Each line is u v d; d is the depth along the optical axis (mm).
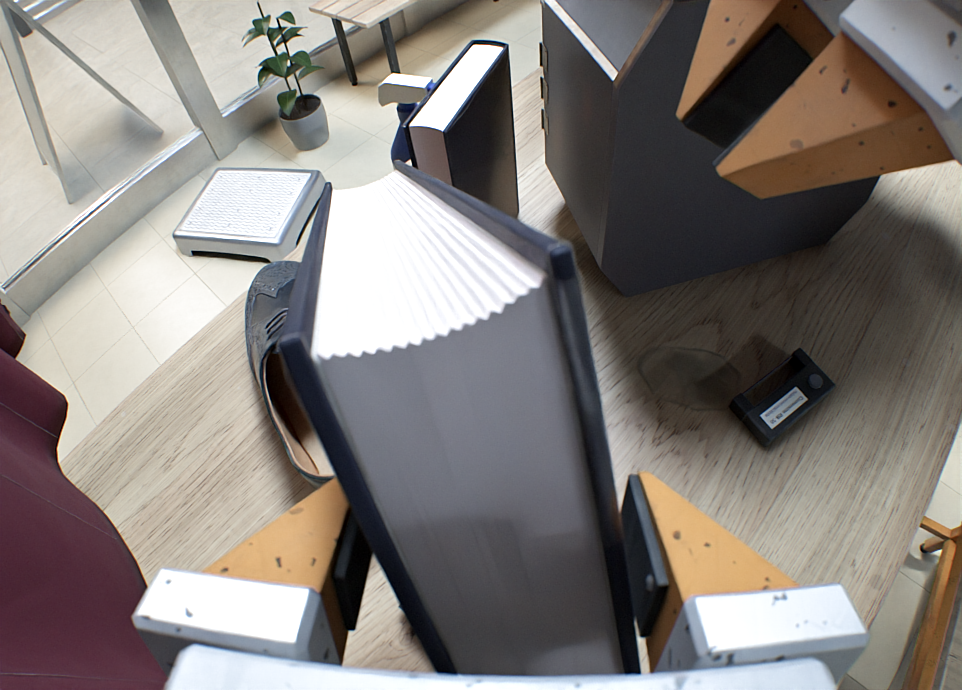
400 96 775
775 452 464
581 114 444
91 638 250
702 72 103
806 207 514
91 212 1989
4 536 227
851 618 67
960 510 1196
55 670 200
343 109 2375
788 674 54
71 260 2002
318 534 92
